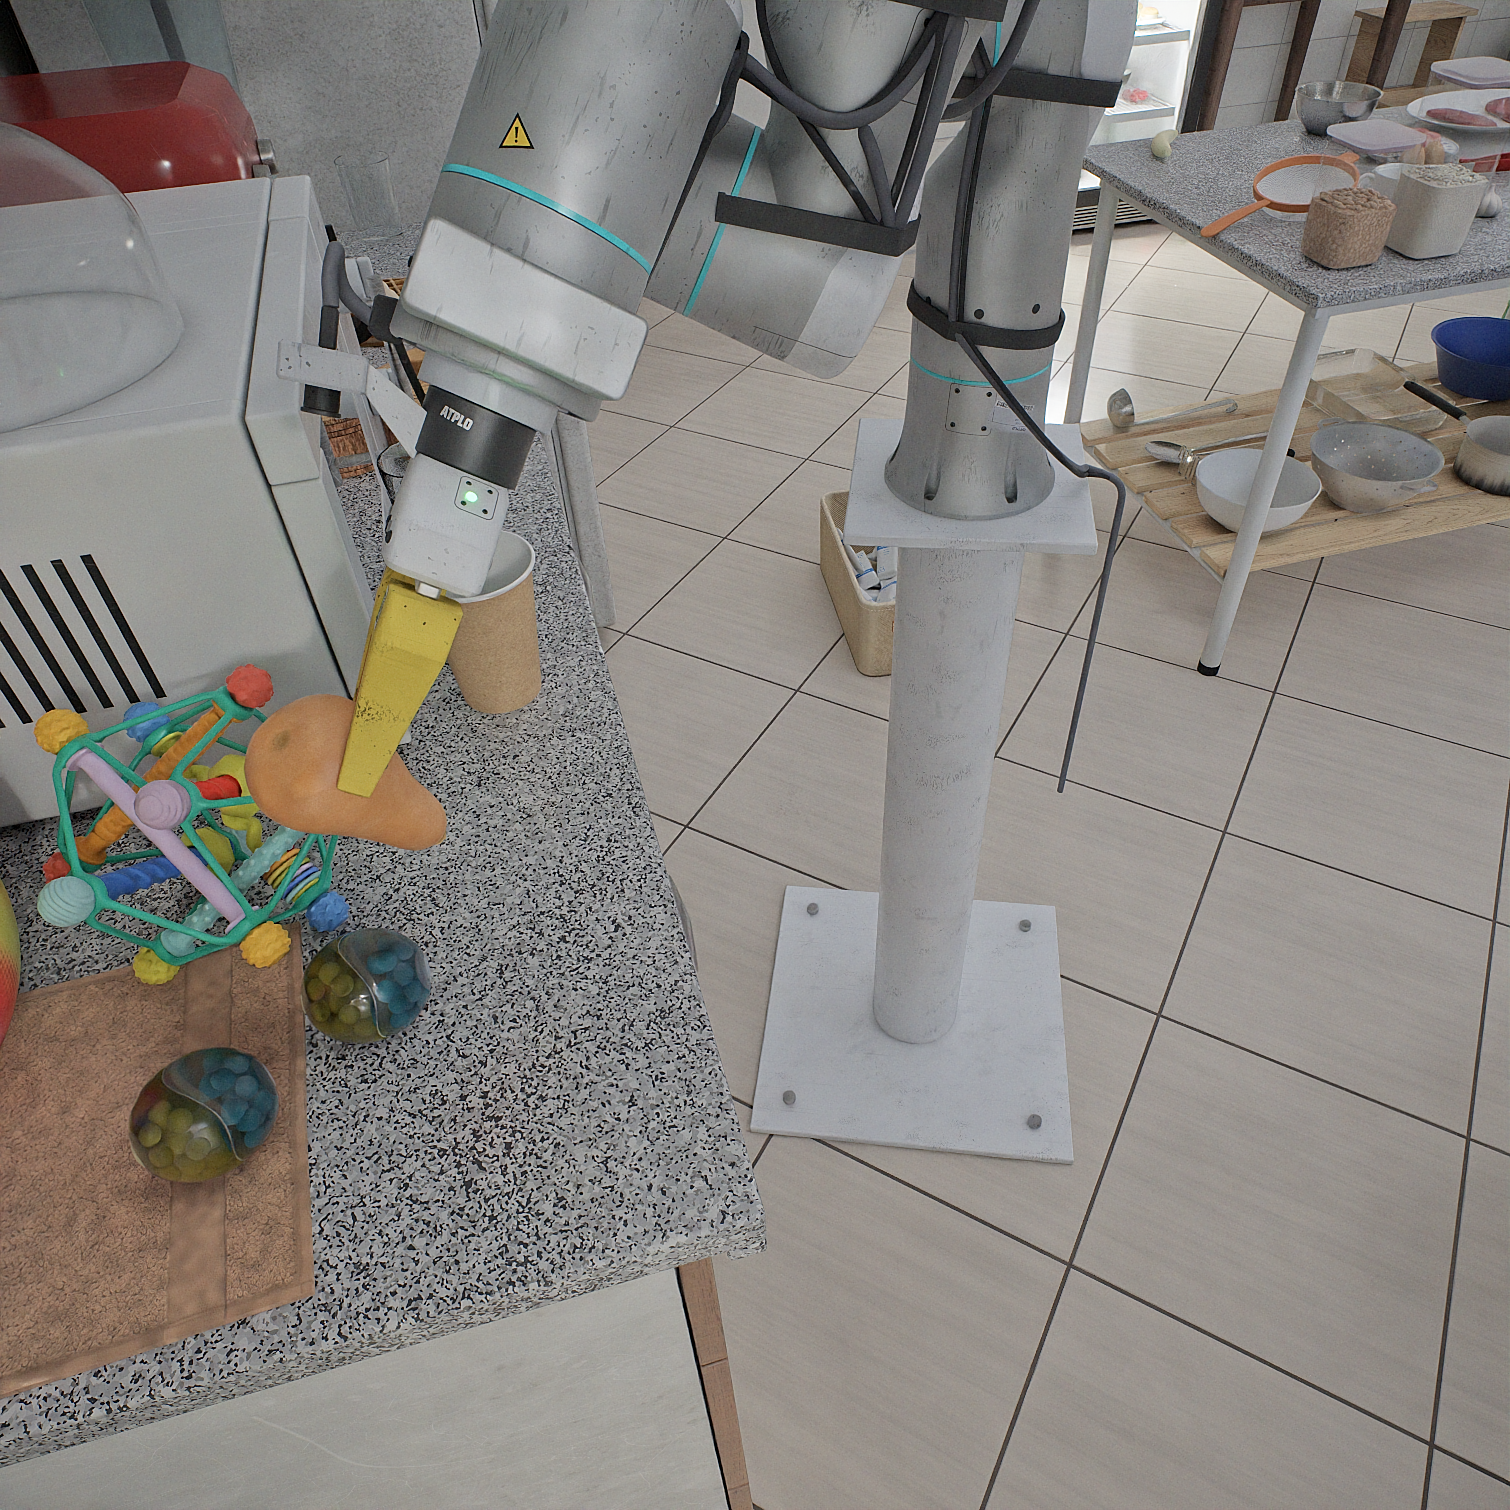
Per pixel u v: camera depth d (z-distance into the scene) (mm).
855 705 2203
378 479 963
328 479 680
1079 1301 1380
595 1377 645
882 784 2042
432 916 701
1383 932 1766
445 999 656
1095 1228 1444
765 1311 1384
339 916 684
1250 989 1698
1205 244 1943
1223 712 2152
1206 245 1941
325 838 753
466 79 1624
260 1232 555
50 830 767
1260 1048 1625
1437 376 2639
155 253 808
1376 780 2007
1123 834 1934
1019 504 1005
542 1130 594
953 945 1487
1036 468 1009
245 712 636
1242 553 2034
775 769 2080
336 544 681
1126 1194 1475
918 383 971
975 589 1077
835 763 2086
